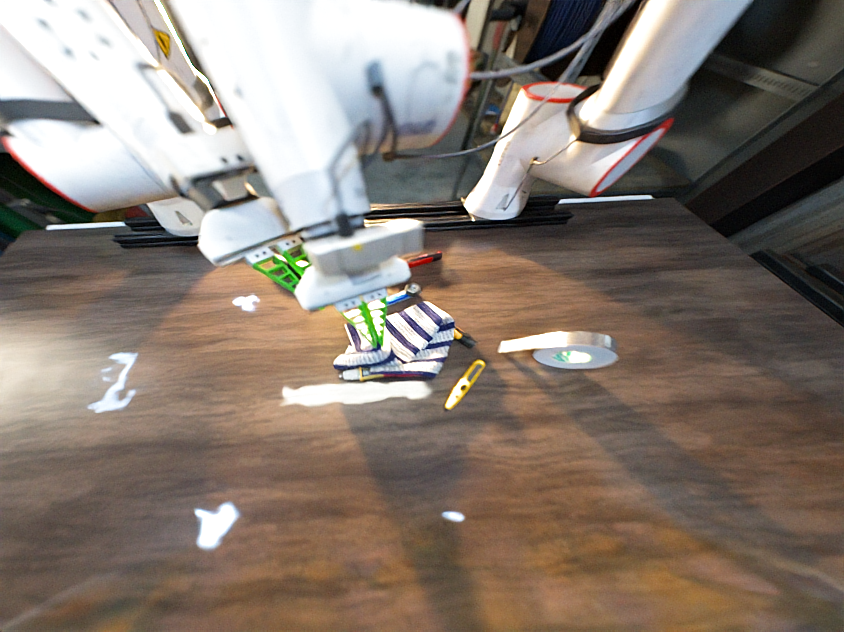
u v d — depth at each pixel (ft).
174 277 1.666
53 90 0.689
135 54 0.542
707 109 3.400
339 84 0.432
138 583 0.884
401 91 0.496
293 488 1.030
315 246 0.488
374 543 0.935
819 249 2.752
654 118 0.979
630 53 0.849
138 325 1.465
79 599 0.864
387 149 0.638
